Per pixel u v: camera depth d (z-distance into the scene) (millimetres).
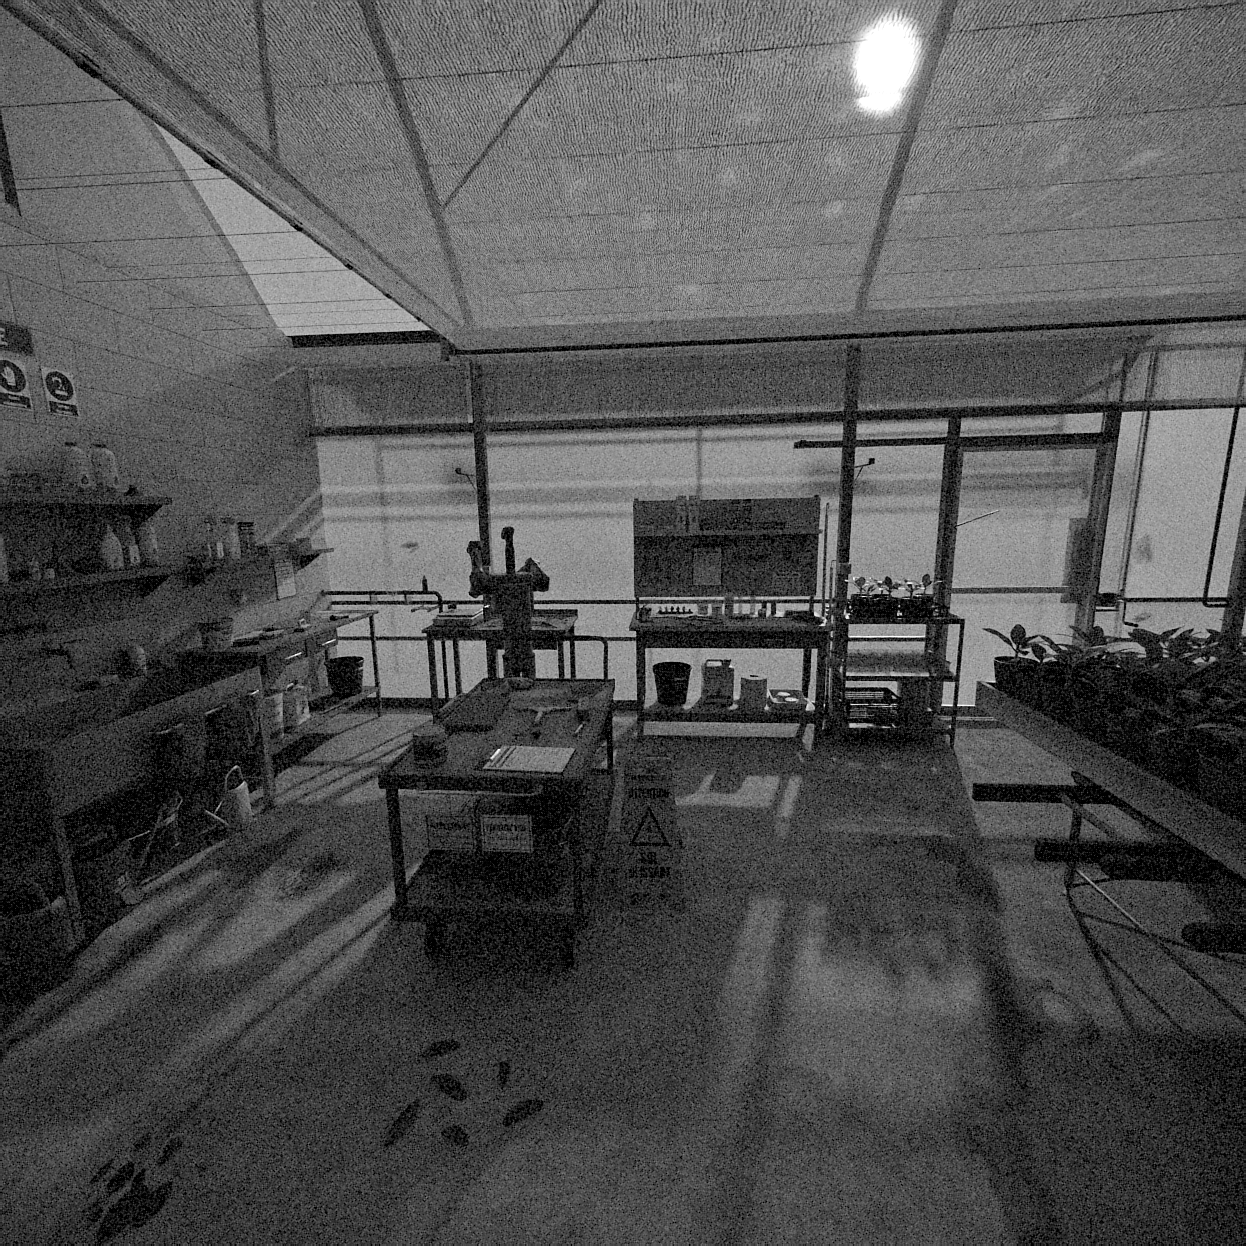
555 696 2921
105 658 3121
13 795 2290
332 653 5226
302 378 4811
